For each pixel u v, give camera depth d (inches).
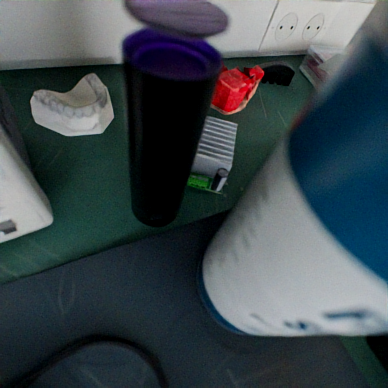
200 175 7.46
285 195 2.20
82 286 5.43
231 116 10.26
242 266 3.23
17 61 9.28
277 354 5.33
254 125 10.18
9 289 5.15
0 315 4.86
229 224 3.81
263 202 2.62
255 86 10.35
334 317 2.32
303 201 1.97
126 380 4.62
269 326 3.60
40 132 7.91
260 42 13.14
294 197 2.07
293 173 2.09
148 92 3.09
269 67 11.66
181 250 6.35
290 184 2.13
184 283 5.87
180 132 3.67
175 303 5.58
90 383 4.51
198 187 7.61
